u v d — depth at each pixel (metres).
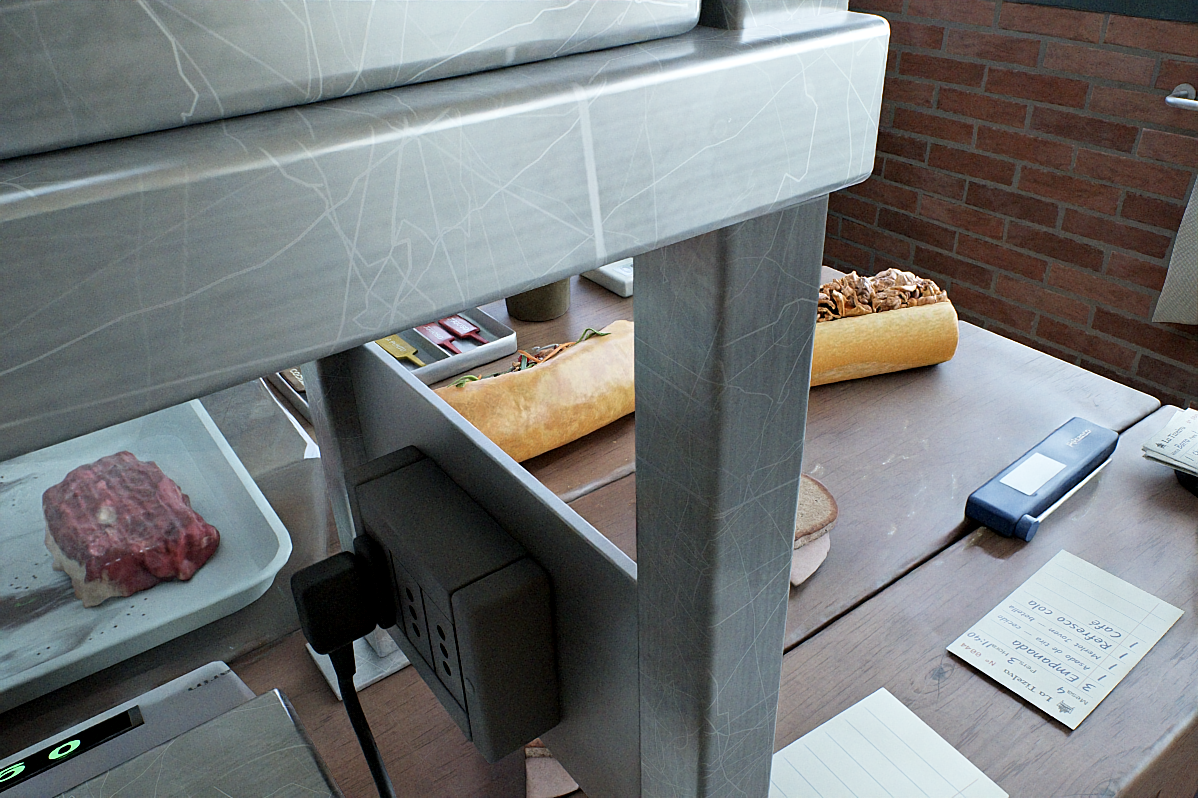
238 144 0.108
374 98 0.124
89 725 0.453
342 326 0.123
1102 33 1.941
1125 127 1.965
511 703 0.348
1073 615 0.557
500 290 0.136
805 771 0.464
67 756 0.408
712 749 0.253
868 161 0.175
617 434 0.740
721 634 0.231
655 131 0.141
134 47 0.105
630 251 0.149
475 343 0.875
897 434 0.728
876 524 0.636
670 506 0.222
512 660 0.338
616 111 0.136
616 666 0.314
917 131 2.376
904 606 0.570
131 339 0.108
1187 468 0.644
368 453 0.471
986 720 0.496
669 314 0.197
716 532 0.213
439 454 0.386
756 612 0.237
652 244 0.151
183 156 0.105
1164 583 0.579
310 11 0.115
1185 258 1.840
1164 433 0.679
